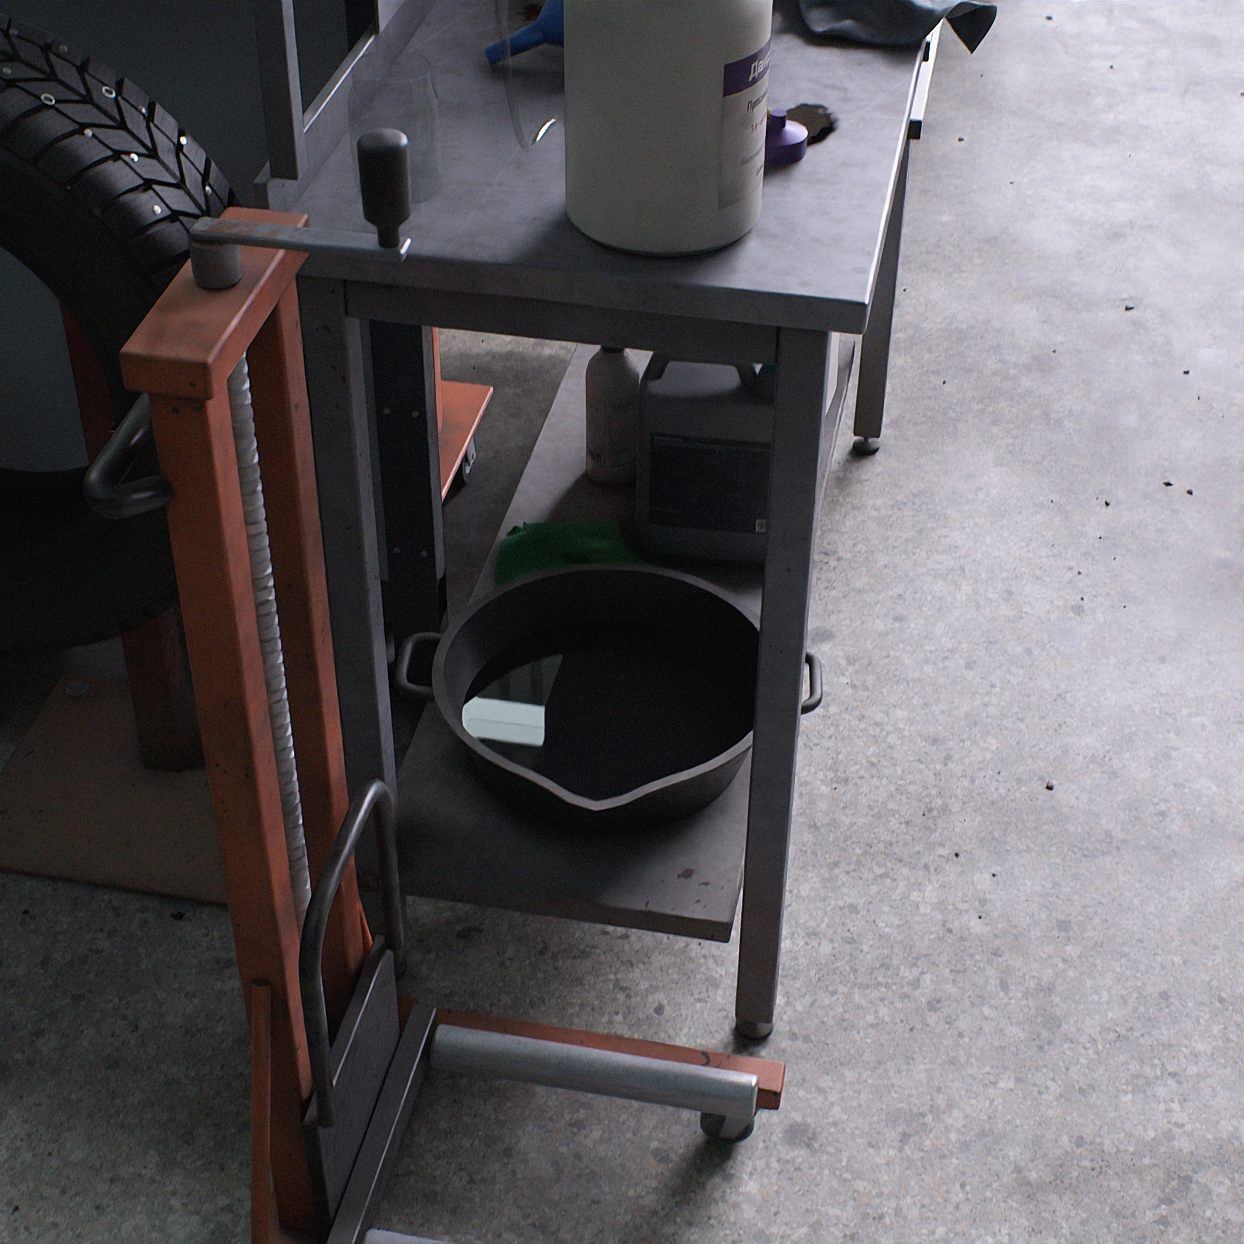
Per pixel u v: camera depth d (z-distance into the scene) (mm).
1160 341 3297
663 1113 2102
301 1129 1755
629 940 2285
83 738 2521
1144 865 2383
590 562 2504
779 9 2039
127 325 1663
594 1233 1989
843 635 2707
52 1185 2025
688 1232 1991
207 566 1384
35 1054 2152
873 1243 1983
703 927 2085
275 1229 1854
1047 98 4005
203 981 2233
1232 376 3217
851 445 3055
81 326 1702
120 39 2158
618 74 1551
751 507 2477
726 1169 2049
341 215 1694
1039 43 4211
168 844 2381
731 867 2137
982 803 2462
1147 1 4390
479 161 1773
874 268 1637
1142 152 3825
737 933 2295
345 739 2018
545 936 2289
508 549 2546
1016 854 2395
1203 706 2603
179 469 1338
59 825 2403
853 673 2647
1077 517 2919
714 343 1667
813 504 1741
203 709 1468
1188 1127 2093
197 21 2128
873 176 1758
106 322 1668
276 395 1461
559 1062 1945
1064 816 2446
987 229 3584
